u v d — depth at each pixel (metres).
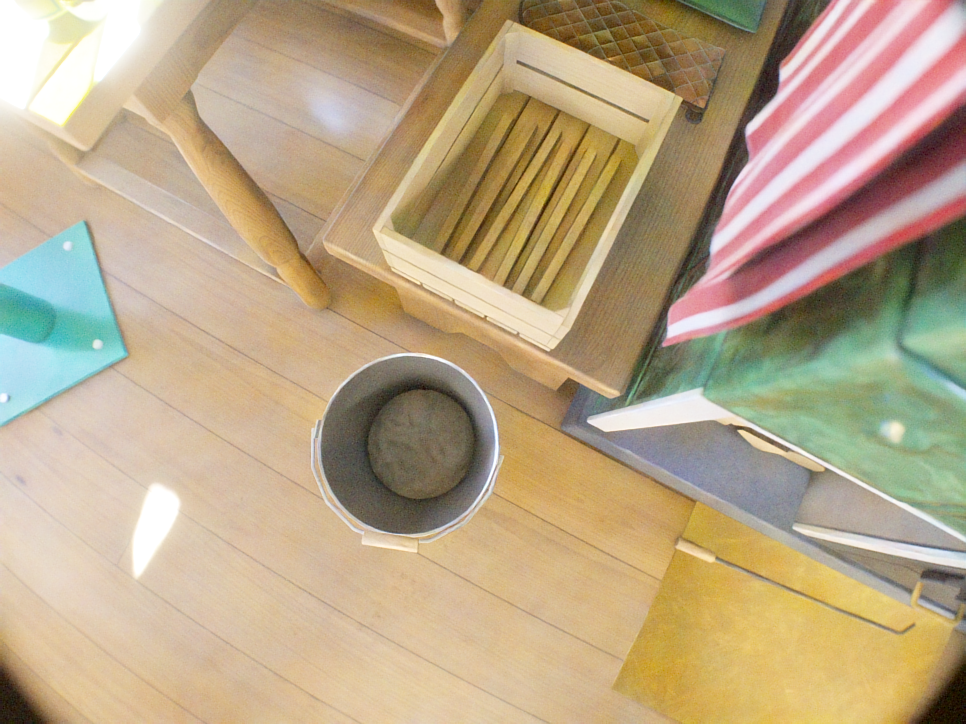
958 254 0.206
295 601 0.950
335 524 0.985
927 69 0.153
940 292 0.205
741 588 0.965
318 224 1.125
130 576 0.950
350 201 0.641
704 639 0.943
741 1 0.692
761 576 0.963
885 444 0.354
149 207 1.013
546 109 0.662
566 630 0.948
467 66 0.690
